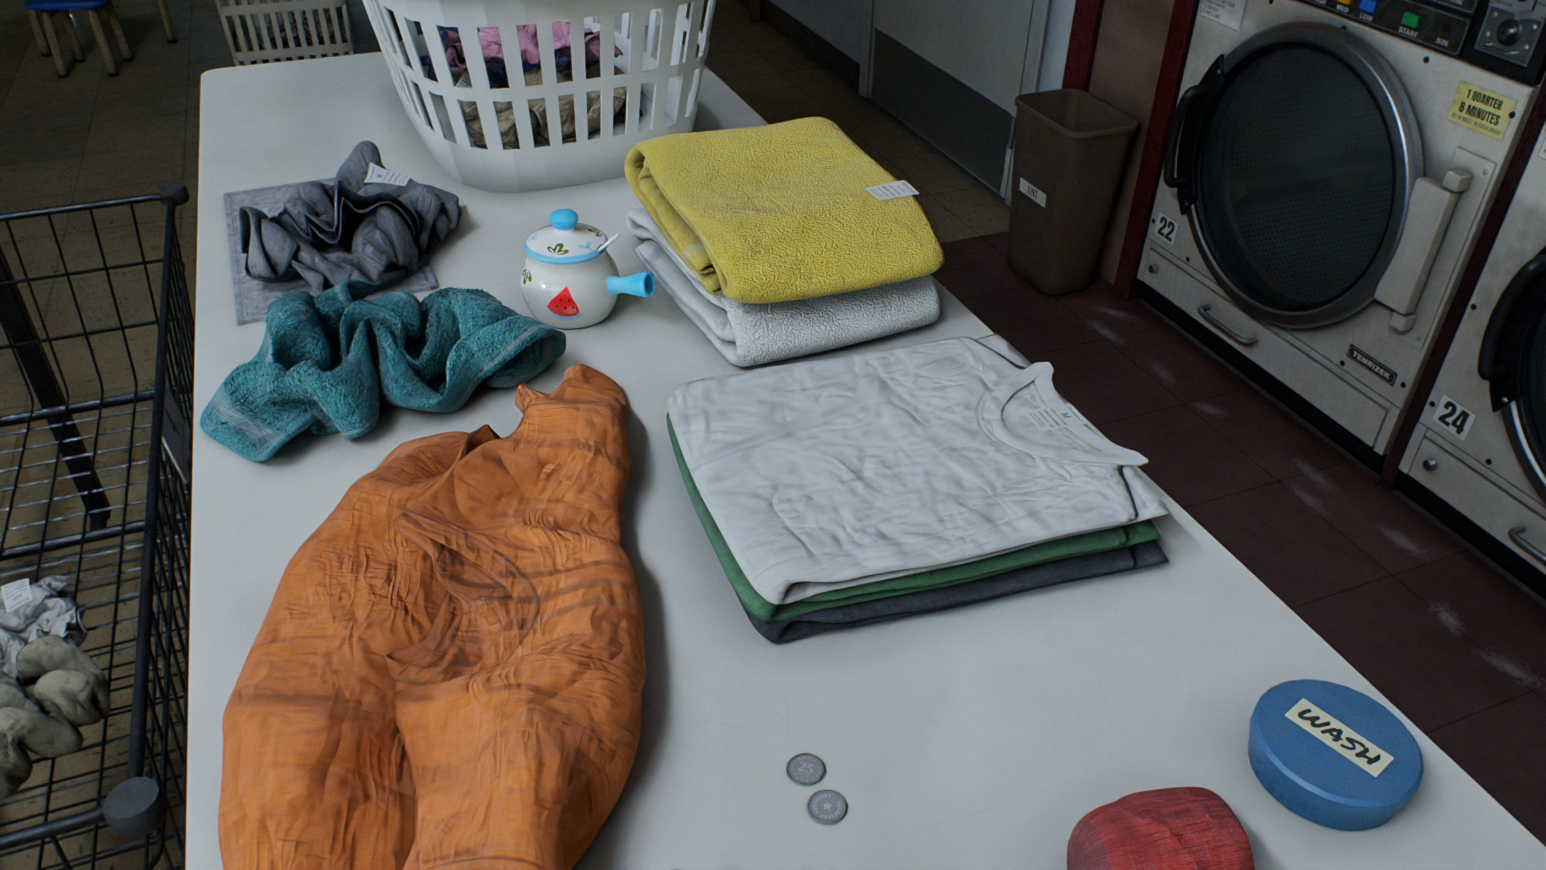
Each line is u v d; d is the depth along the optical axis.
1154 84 2.729
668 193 1.129
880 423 0.936
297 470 0.948
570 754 0.636
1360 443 2.367
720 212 1.081
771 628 0.789
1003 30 3.275
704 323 1.132
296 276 1.201
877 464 0.893
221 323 1.141
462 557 0.813
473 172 1.398
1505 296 1.874
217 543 0.873
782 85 4.294
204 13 4.948
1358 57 2.116
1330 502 2.304
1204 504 2.293
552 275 1.105
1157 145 2.735
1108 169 2.790
